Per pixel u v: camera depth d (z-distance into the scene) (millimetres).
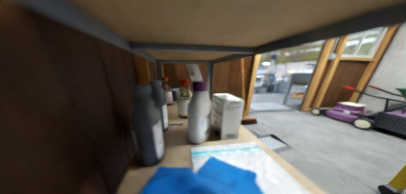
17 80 147
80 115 238
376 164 845
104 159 305
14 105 143
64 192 197
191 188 214
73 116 222
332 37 210
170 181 251
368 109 2040
